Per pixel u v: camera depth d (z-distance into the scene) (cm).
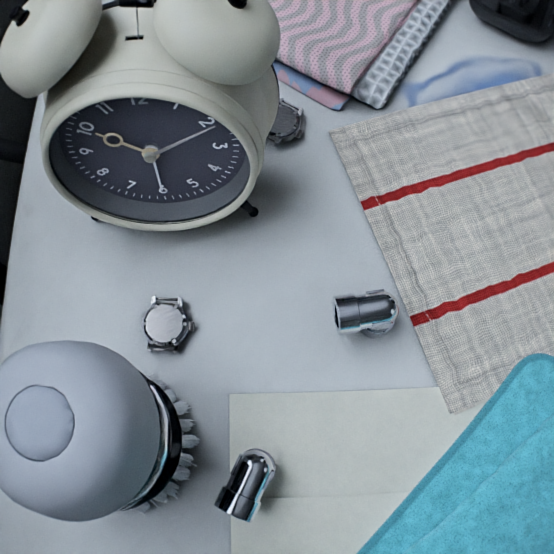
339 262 31.1
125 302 30.3
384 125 33.6
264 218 31.9
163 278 30.8
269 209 32.1
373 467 27.6
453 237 31.4
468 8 37.4
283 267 31.0
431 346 29.4
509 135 33.5
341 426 28.2
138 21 22.1
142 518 26.7
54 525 26.5
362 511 26.9
